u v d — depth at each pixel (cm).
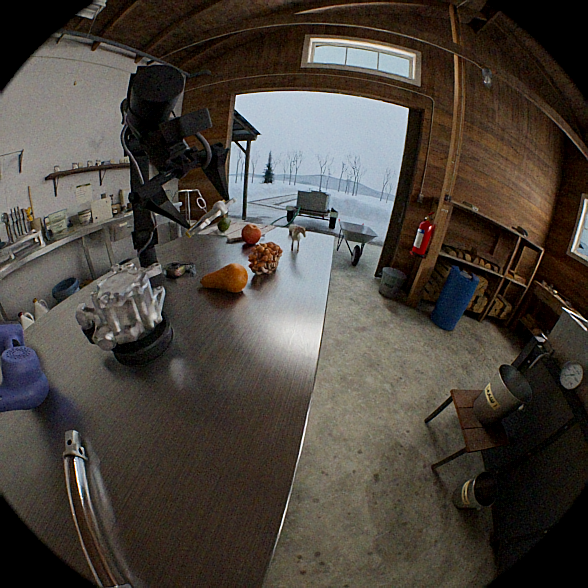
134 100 10.8
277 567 30.0
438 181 176.0
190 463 15.2
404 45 91.6
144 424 17.4
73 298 34.0
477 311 197.5
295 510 55.4
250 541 9.0
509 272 169.7
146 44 65.8
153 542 6.1
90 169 102.7
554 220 120.9
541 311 152.6
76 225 107.7
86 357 22.3
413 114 153.6
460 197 175.6
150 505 9.5
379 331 173.2
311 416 101.0
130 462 12.7
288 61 137.2
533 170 110.1
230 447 17.9
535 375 49.0
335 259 322.1
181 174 22.8
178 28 60.6
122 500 8.6
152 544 5.8
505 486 32.6
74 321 28.0
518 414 50.9
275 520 11.3
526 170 116.4
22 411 8.6
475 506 32.6
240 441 18.7
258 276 54.1
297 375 28.3
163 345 27.6
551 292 121.8
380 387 120.3
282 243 82.0
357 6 61.9
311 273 59.3
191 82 160.9
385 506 54.1
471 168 152.5
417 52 92.0
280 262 64.1
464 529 28.7
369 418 100.2
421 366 136.9
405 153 183.6
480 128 120.5
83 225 102.2
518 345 158.1
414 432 89.3
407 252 229.7
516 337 173.4
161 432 17.3
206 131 201.7
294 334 36.0
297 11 73.0
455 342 163.9
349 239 303.9
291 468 16.6
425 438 84.7
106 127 103.2
